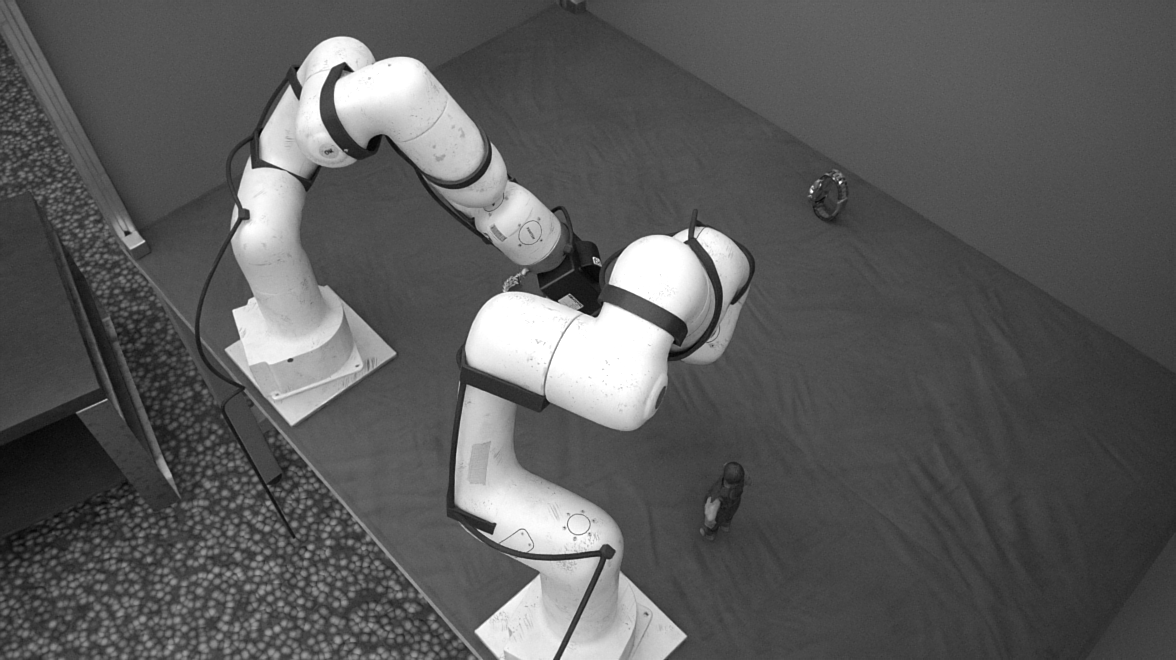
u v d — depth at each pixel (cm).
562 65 175.4
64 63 125.5
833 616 110.8
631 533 117.4
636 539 116.9
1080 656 107.8
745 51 160.3
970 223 145.0
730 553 115.7
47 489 187.2
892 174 151.2
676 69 174.7
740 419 127.7
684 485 121.5
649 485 121.5
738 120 165.9
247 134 153.6
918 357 134.2
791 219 150.9
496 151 106.4
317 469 122.8
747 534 117.3
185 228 149.4
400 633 186.1
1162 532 117.4
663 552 115.8
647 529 117.7
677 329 75.6
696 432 126.4
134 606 189.1
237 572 193.7
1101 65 115.8
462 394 80.0
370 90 95.5
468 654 183.6
